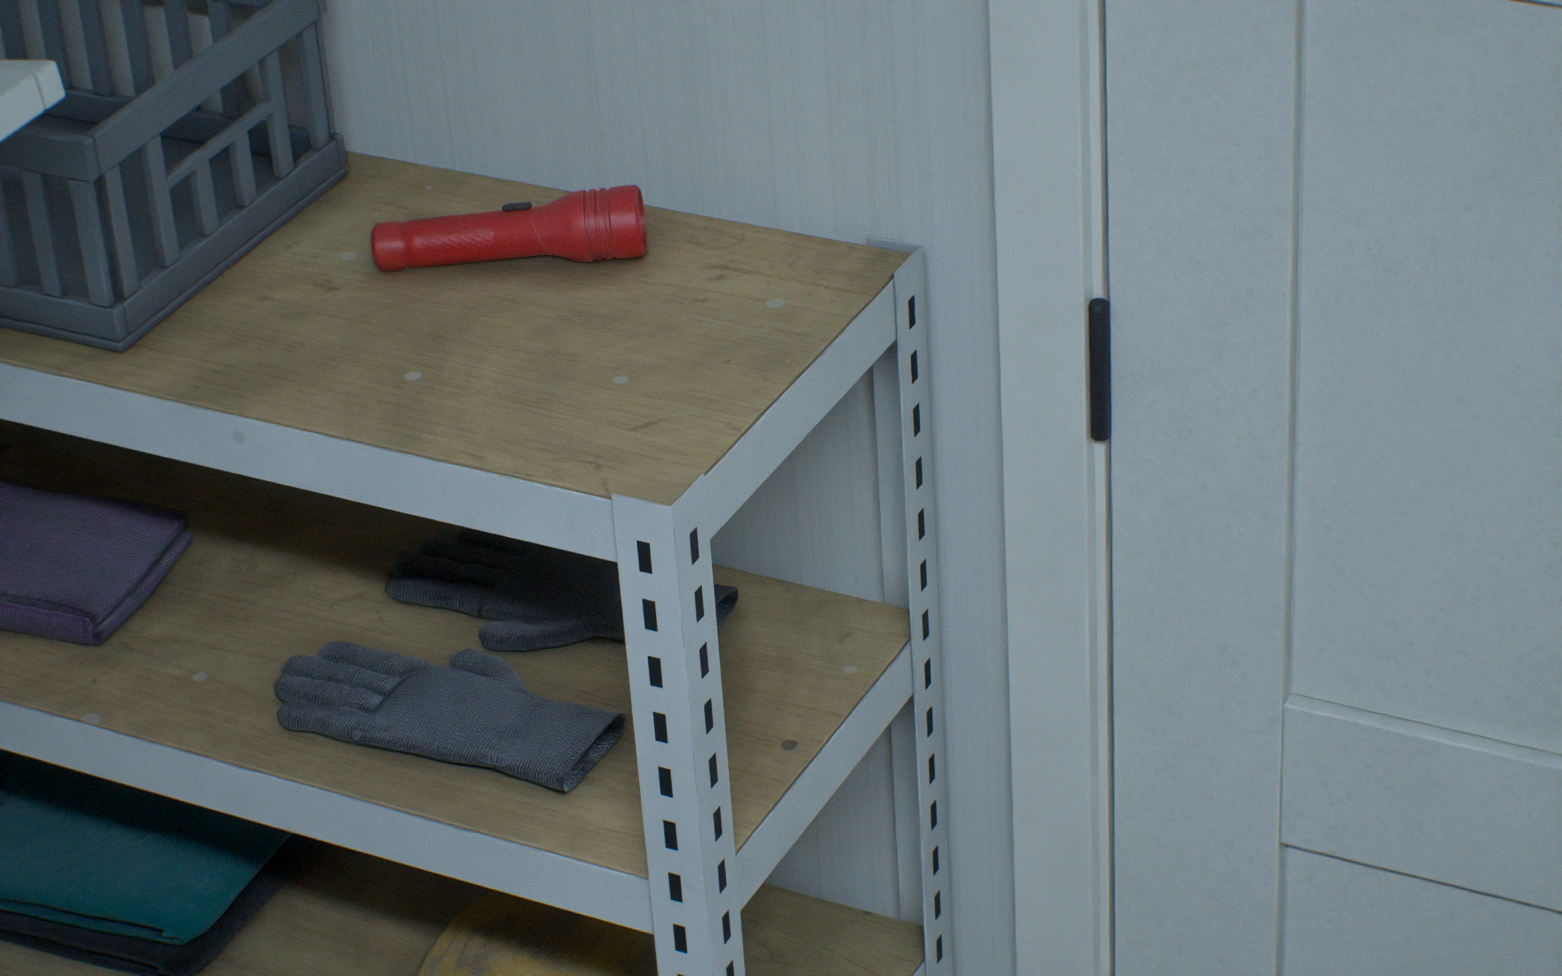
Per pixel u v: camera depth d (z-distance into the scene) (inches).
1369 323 80.69
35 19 95.02
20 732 89.34
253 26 84.63
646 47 85.91
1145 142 80.61
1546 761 84.15
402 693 86.86
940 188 83.94
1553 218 77.10
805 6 83.12
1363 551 83.94
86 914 95.07
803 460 90.16
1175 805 90.12
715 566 92.13
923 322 85.15
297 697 87.56
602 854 82.04
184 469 98.07
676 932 81.46
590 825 83.02
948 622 90.61
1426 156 77.82
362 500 79.32
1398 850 87.46
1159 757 89.57
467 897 97.65
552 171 89.25
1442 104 76.99
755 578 91.53
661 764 78.94
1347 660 85.77
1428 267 79.22
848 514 90.36
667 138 87.01
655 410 78.74
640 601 76.72
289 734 86.94
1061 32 79.45
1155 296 82.61
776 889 97.07
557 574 90.88
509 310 83.11
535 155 89.25
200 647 90.46
